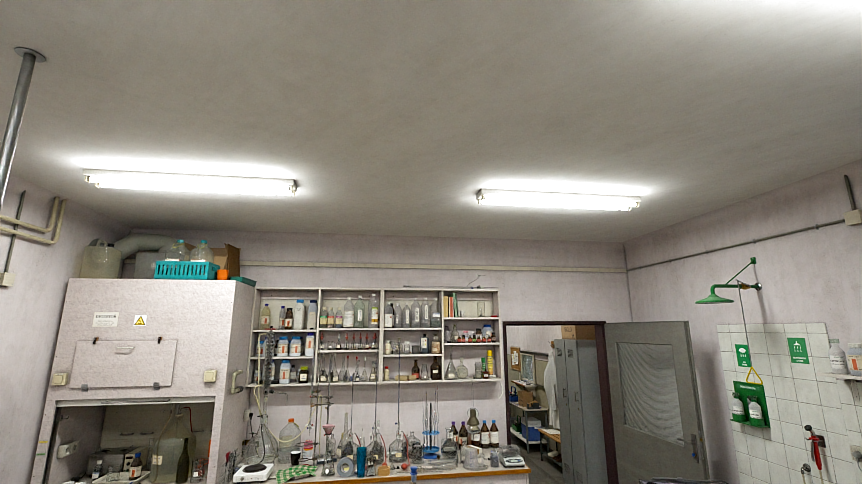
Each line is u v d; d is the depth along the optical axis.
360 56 1.474
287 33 1.358
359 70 1.554
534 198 2.929
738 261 3.271
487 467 3.380
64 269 3.133
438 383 4.100
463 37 1.381
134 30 1.341
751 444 3.106
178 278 3.247
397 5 1.243
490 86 1.660
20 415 2.774
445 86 1.659
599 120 1.936
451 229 4.030
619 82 1.638
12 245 2.656
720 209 3.380
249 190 2.715
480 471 3.286
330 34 1.364
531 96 1.733
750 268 3.165
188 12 1.266
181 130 2.012
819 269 2.677
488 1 1.230
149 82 1.622
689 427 3.280
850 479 2.466
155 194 2.953
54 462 2.986
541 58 1.490
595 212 3.466
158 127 1.981
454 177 2.652
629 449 3.976
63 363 2.991
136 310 3.141
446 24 1.322
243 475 3.046
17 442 2.756
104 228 3.584
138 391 3.028
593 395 4.831
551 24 1.324
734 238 3.313
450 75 1.587
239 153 2.276
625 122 1.956
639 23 1.322
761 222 3.087
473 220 3.701
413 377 3.954
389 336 4.123
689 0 1.230
